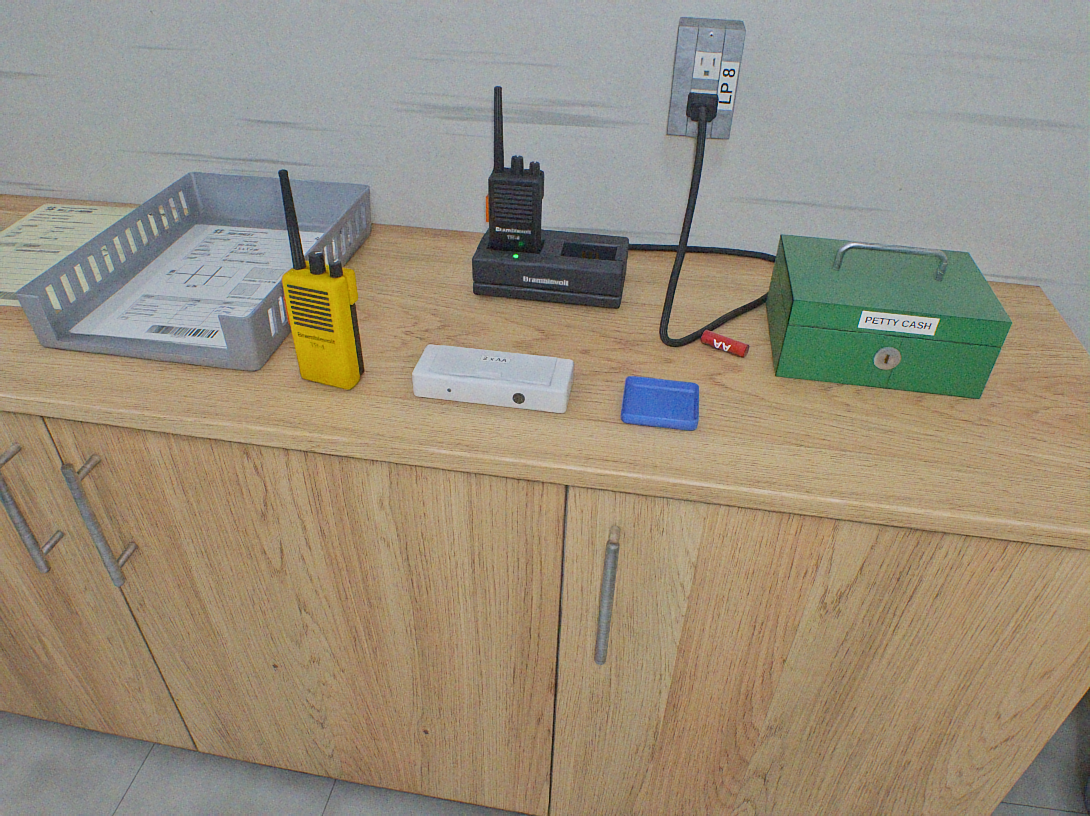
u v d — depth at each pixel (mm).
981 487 656
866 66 851
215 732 1090
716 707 856
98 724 1143
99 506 829
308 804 1148
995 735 807
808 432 712
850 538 678
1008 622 707
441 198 1030
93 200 1121
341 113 984
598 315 873
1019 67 824
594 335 839
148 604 925
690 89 846
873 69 851
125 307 858
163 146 1051
